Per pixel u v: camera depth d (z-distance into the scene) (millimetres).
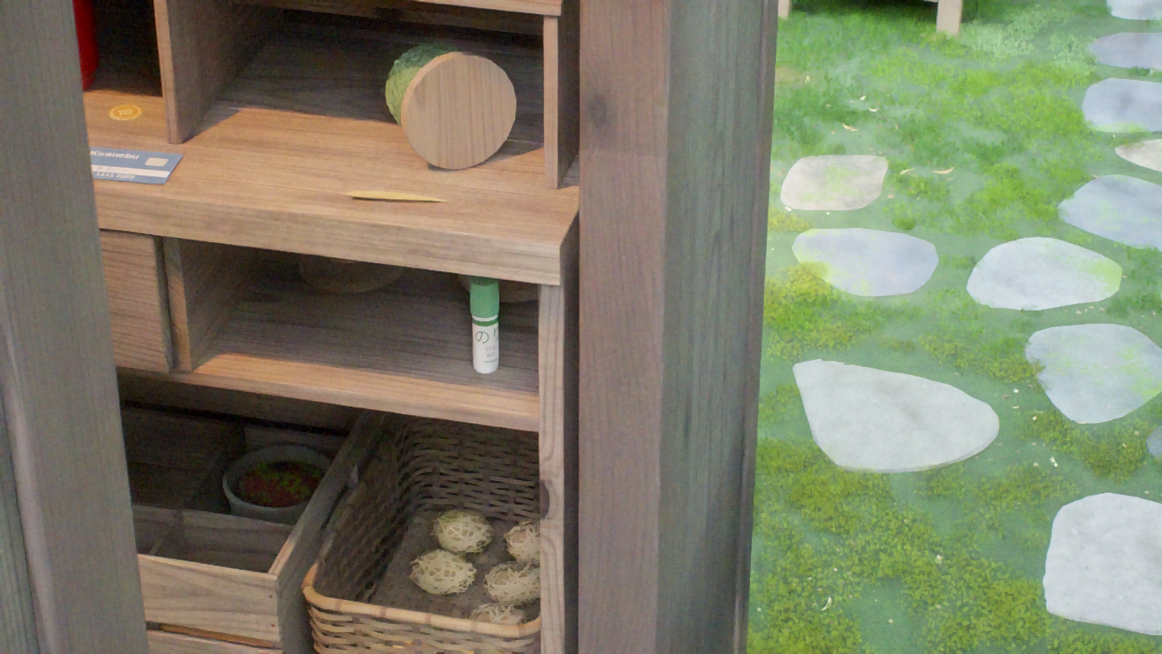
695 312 2095
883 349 3371
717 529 2415
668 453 2011
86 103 2132
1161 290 3513
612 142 1835
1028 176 3816
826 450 3145
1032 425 3197
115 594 854
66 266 777
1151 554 2964
